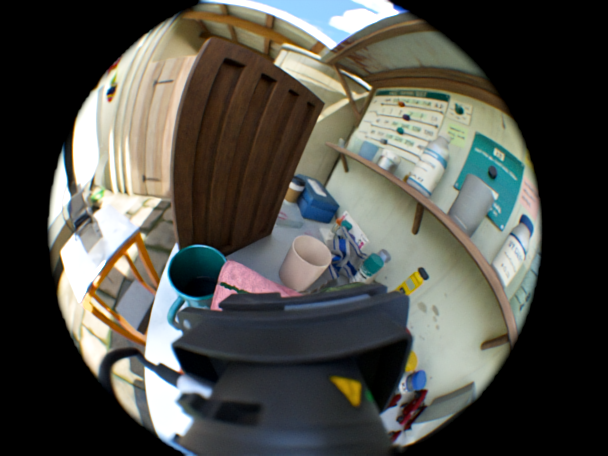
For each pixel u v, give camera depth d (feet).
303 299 0.216
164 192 4.625
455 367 0.292
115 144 2.307
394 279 1.163
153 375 0.229
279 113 0.596
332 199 1.855
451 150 0.668
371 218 1.571
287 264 0.907
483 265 0.304
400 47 0.336
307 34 1.671
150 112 2.418
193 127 0.338
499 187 0.276
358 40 0.500
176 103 2.696
